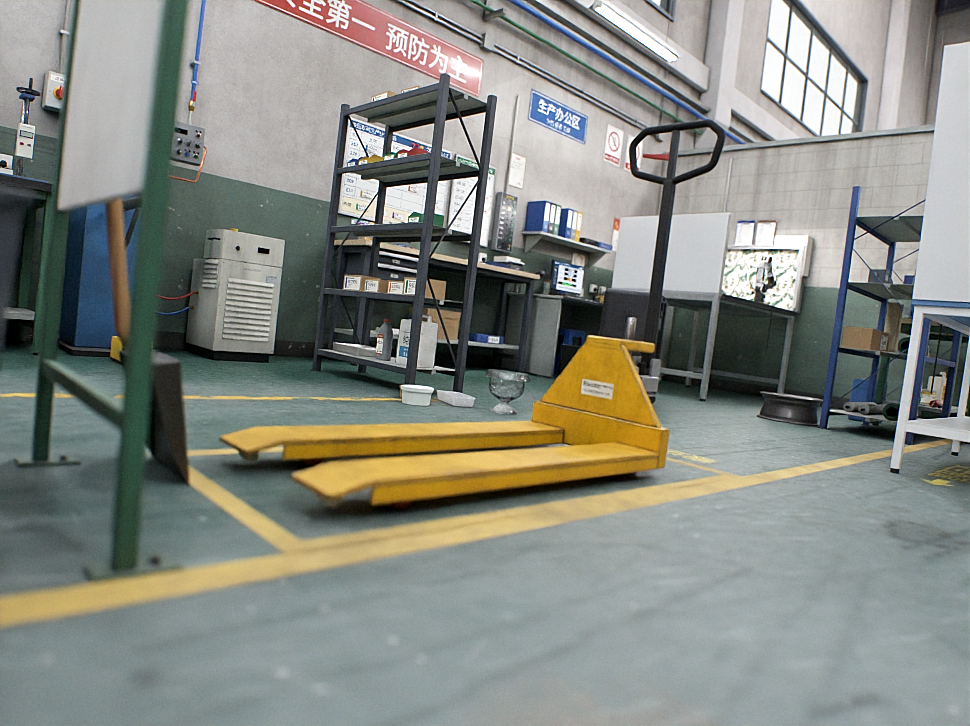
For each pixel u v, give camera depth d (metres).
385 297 3.595
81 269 3.511
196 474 1.481
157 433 1.522
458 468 1.493
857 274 6.360
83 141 1.222
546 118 6.507
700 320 7.557
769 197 7.030
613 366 2.175
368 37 5.043
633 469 1.940
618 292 4.115
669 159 2.362
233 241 3.988
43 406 1.390
